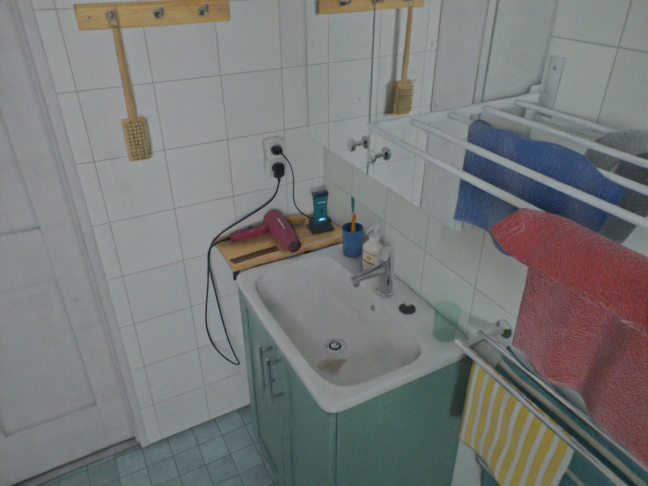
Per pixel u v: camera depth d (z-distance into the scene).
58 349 1.781
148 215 1.641
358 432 1.253
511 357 1.132
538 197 0.715
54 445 1.935
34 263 1.597
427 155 0.695
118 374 1.892
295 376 1.327
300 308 1.675
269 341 1.465
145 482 1.936
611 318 0.530
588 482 1.021
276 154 1.687
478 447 1.215
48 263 1.618
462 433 1.251
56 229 1.582
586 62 0.888
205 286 1.867
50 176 1.507
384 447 1.341
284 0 1.543
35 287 1.646
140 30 1.396
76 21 1.318
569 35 0.903
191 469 1.980
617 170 0.822
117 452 2.045
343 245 1.690
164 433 2.093
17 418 1.826
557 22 0.917
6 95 1.367
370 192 1.628
